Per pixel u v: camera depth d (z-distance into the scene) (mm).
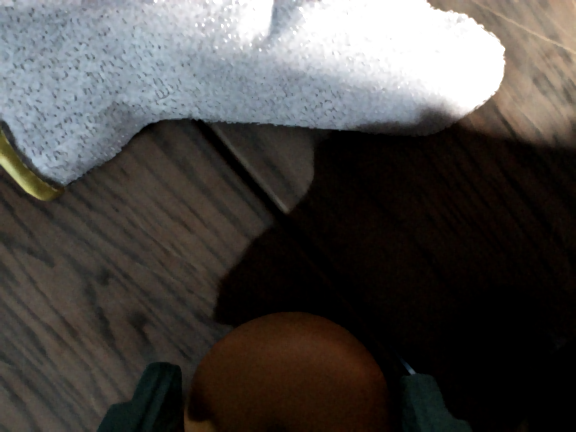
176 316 225
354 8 191
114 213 218
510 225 240
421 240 236
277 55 190
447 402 245
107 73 186
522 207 240
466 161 235
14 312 217
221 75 189
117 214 218
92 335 222
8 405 220
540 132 238
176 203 221
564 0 234
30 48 182
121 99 188
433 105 202
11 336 218
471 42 201
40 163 188
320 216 229
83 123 187
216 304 227
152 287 223
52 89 186
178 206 221
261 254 227
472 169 236
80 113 187
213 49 187
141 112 193
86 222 217
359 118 202
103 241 219
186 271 224
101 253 219
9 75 183
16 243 214
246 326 196
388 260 235
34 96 185
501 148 236
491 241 240
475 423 247
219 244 225
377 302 236
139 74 188
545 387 177
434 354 242
